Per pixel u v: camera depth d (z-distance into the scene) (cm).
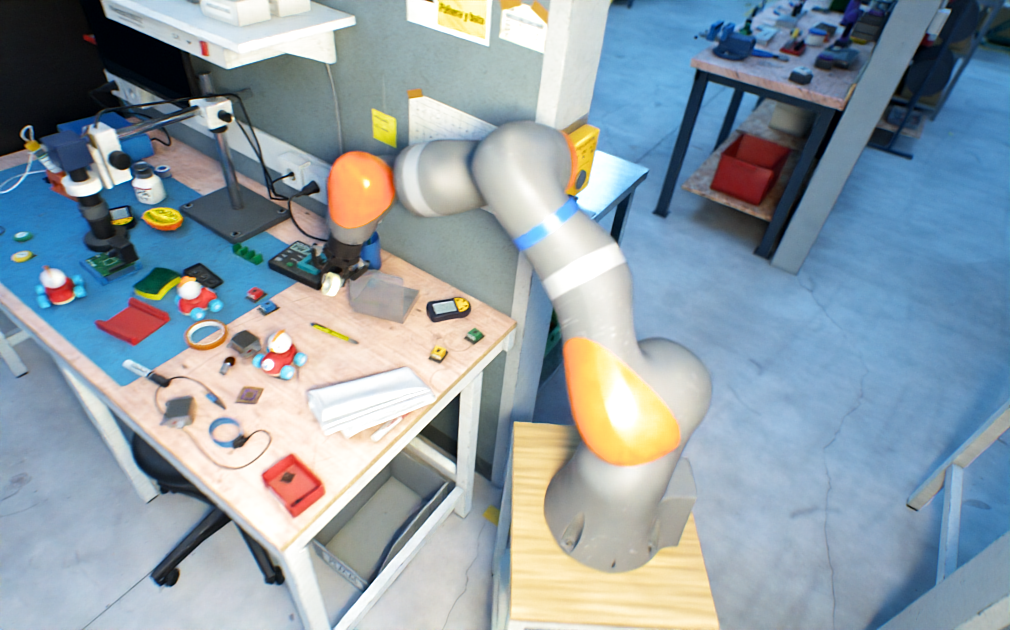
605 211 177.1
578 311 86.9
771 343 267.5
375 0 122.4
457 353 138.5
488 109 119.9
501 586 159.9
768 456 219.3
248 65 159.1
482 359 144.0
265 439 116.1
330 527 176.2
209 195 176.0
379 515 187.5
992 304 305.9
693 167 395.8
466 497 180.9
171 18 116.3
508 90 114.8
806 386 248.7
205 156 197.5
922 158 440.6
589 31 108.0
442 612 167.6
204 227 167.0
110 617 159.2
